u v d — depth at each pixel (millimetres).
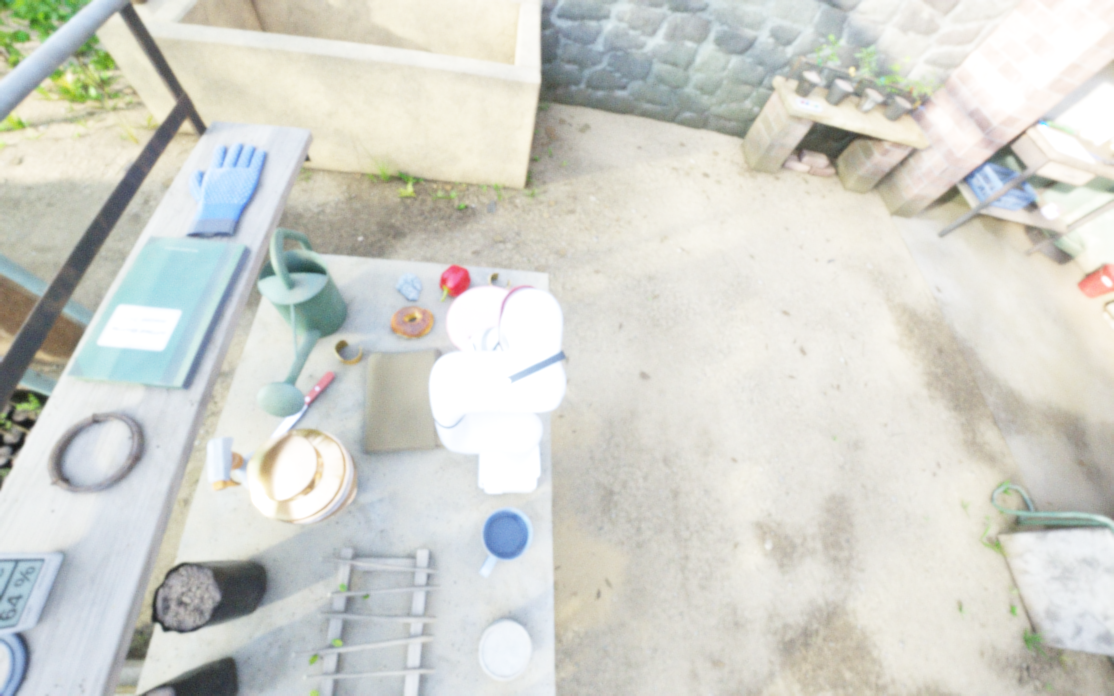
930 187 2840
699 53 2588
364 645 681
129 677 930
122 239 1839
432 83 1833
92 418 441
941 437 2187
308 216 2092
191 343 501
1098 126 2682
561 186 2517
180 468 456
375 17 2250
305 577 746
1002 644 1705
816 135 3131
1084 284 3199
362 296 1038
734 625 1565
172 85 602
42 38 1688
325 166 2231
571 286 2178
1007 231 3416
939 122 2717
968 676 1615
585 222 2413
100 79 2126
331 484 649
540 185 2488
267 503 616
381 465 865
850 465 1991
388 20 2269
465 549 821
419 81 1822
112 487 425
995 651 1684
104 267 1761
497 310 950
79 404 456
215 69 1711
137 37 529
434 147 2153
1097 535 1574
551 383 497
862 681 1542
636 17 2384
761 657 1526
